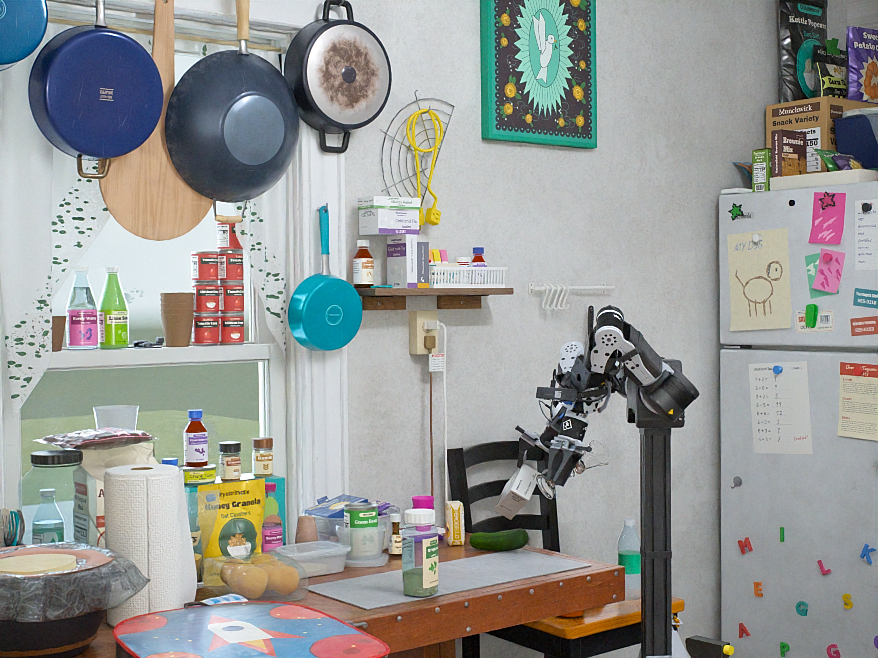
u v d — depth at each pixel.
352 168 3.175
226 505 2.596
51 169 2.707
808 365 3.728
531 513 3.569
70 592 2.004
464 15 3.396
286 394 3.112
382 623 2.312
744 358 3.914
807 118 4.025
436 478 3.355
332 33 3.001
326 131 3.085
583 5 3.626
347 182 3.166
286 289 3.100
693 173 3.985
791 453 3.783
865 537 3.588
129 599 2.231
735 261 3.932
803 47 4.175
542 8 3.526
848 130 3.898
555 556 2.829
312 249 3.081
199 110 2.796
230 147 2.825
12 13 2.506
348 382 3.175
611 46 3.749
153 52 2.800
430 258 3.310
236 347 3.029
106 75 2.652
